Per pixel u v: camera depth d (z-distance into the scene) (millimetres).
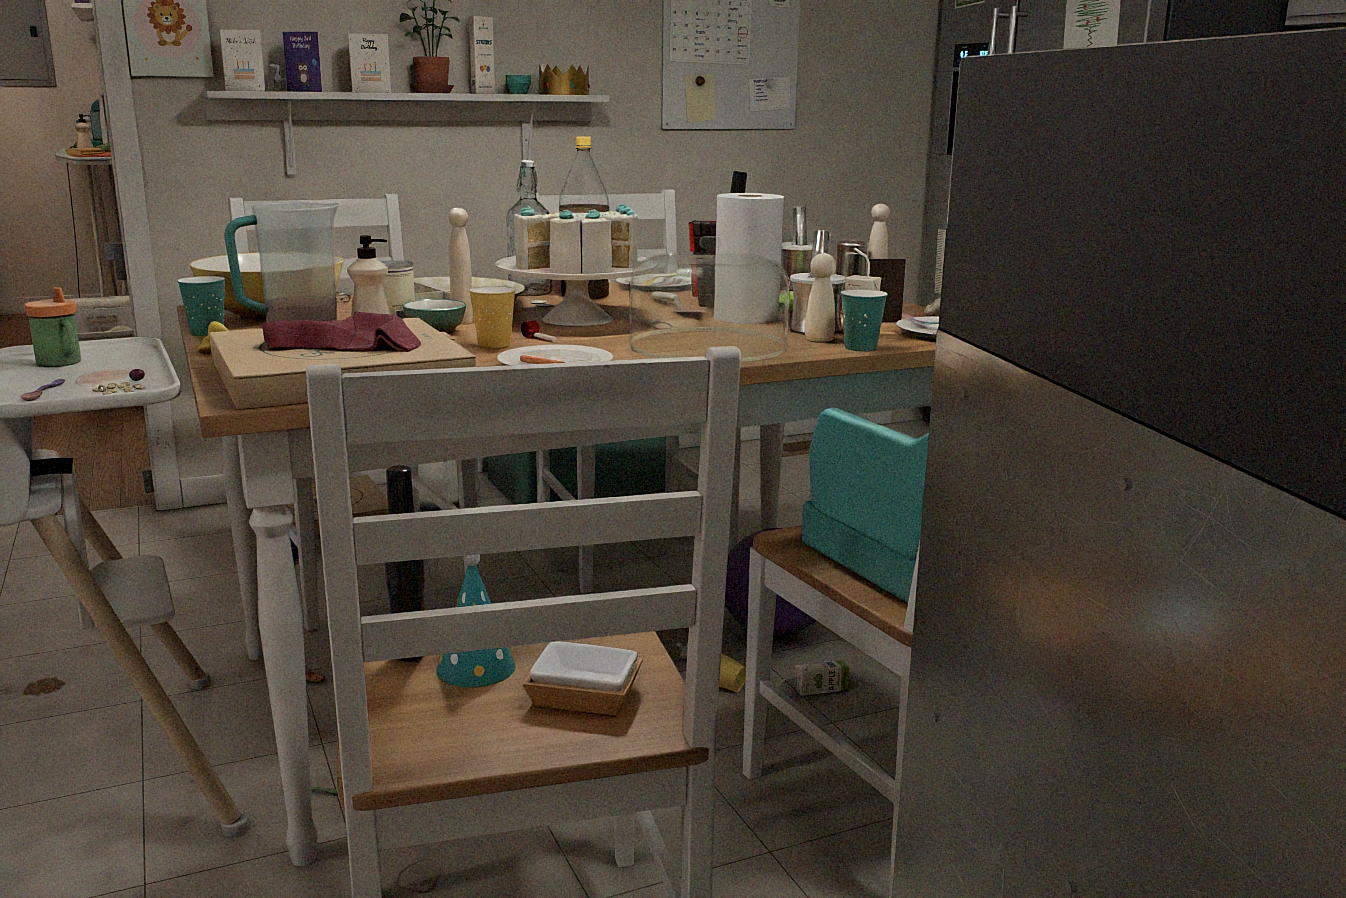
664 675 1455
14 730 2172
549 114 3459
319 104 3191
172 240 3150
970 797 1229
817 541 1833
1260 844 778
